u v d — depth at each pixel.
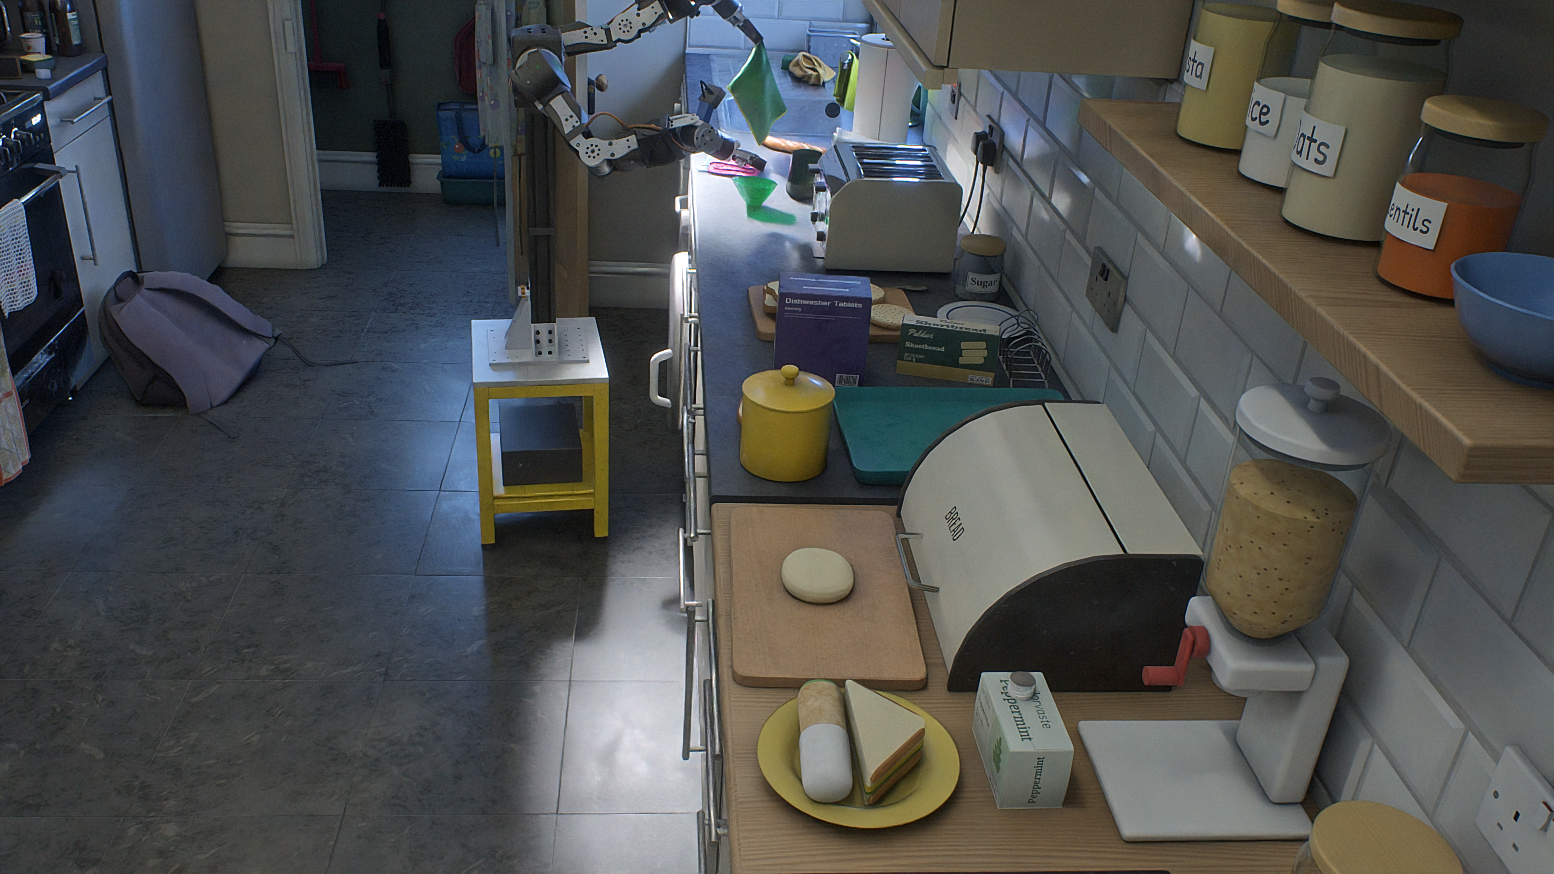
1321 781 1.354
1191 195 1.203
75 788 2.487
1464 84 1.145
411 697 2.778
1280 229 1.128
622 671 2.898
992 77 2.750
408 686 2.808
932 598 1.587
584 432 3.551
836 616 1.558
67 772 2.522
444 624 3.008
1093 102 1.501
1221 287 1.615
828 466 1.915
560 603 3.107
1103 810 1.324
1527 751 1.034
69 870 2.313
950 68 1.745
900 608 1.581
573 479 3.306
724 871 1.985
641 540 3.370
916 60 1.805
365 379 4.079
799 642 1.509
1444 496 1.149
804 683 1.460
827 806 1.279
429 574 3.178
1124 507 1.498
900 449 1.969
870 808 1.284
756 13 4.268
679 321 3.156
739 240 2.745
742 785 1.323
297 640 2.923
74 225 3.692
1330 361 0.947
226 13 4.414
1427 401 0.833
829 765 1.272
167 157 4.139
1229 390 1.583
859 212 2.548
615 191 4.524
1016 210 2.535
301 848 2.392
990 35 1.728
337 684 2.800
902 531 1.770
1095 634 1.449
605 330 4.523
